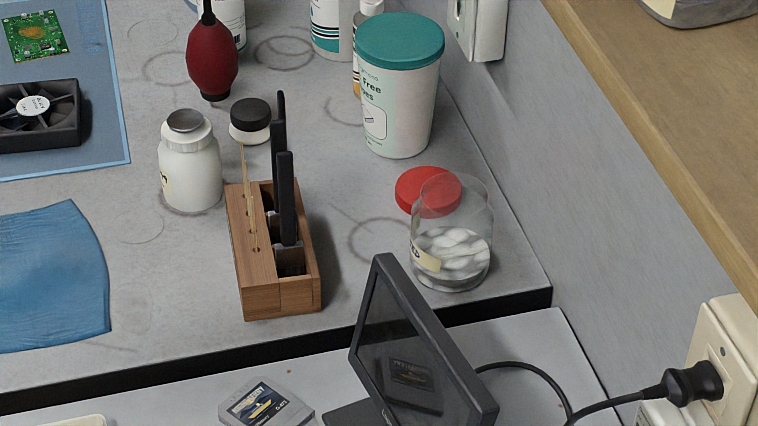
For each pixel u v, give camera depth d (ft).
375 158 4.236
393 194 4.098
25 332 3.610
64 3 4.913
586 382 3.508
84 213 4.007
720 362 2.529
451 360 2.933
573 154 3.451
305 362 3.548
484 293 3.765
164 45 4.720
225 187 3.885
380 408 3.264
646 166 3.001
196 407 3.421
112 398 3.440
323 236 3.942
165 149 3.919
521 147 3.867
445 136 4.331
